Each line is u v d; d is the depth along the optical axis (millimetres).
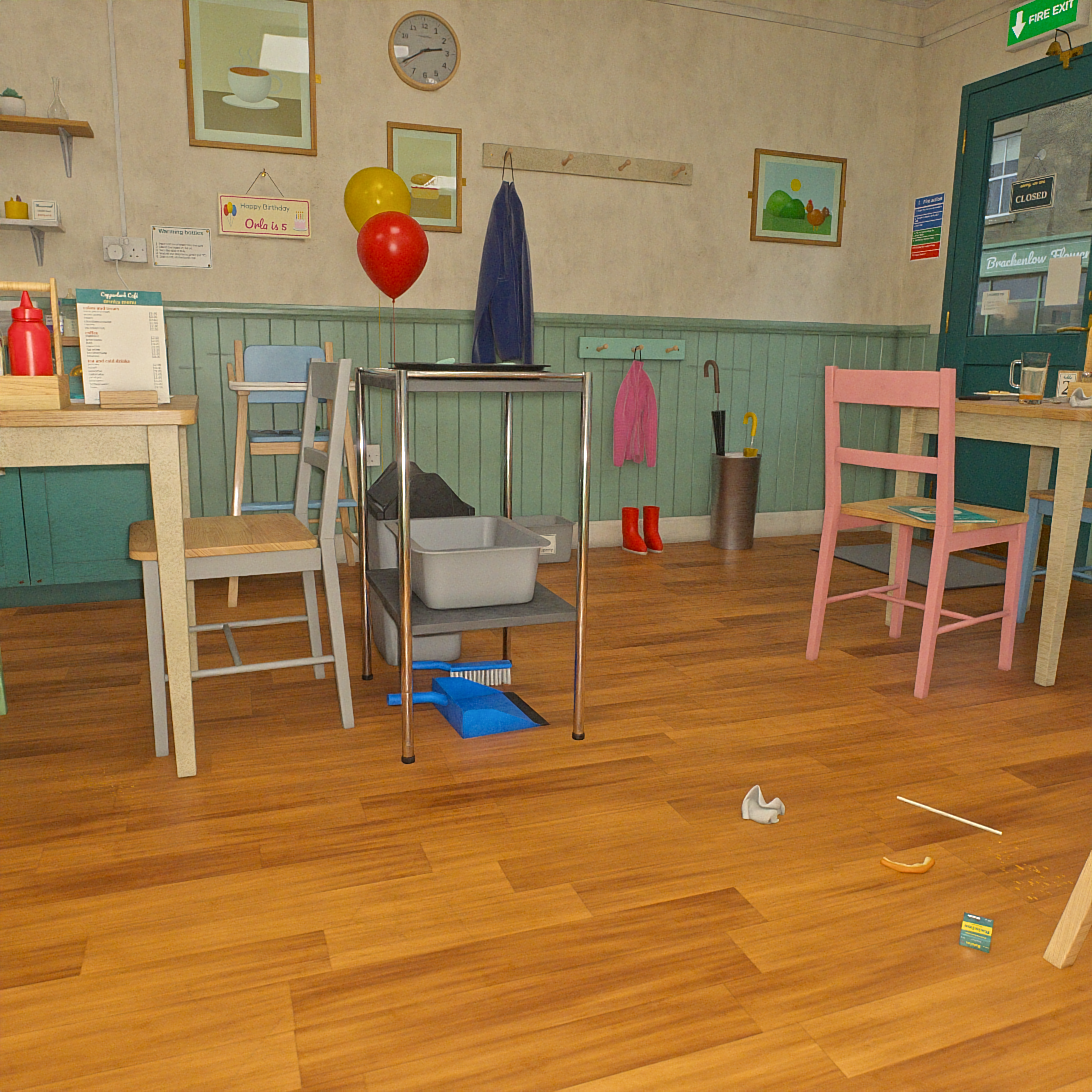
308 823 1652
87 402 1657
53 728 2049
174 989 1209
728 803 1752
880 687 2395
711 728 2112
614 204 3873
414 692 2092
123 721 2097
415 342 3697
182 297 3367
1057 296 3667
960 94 4043
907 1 4161
